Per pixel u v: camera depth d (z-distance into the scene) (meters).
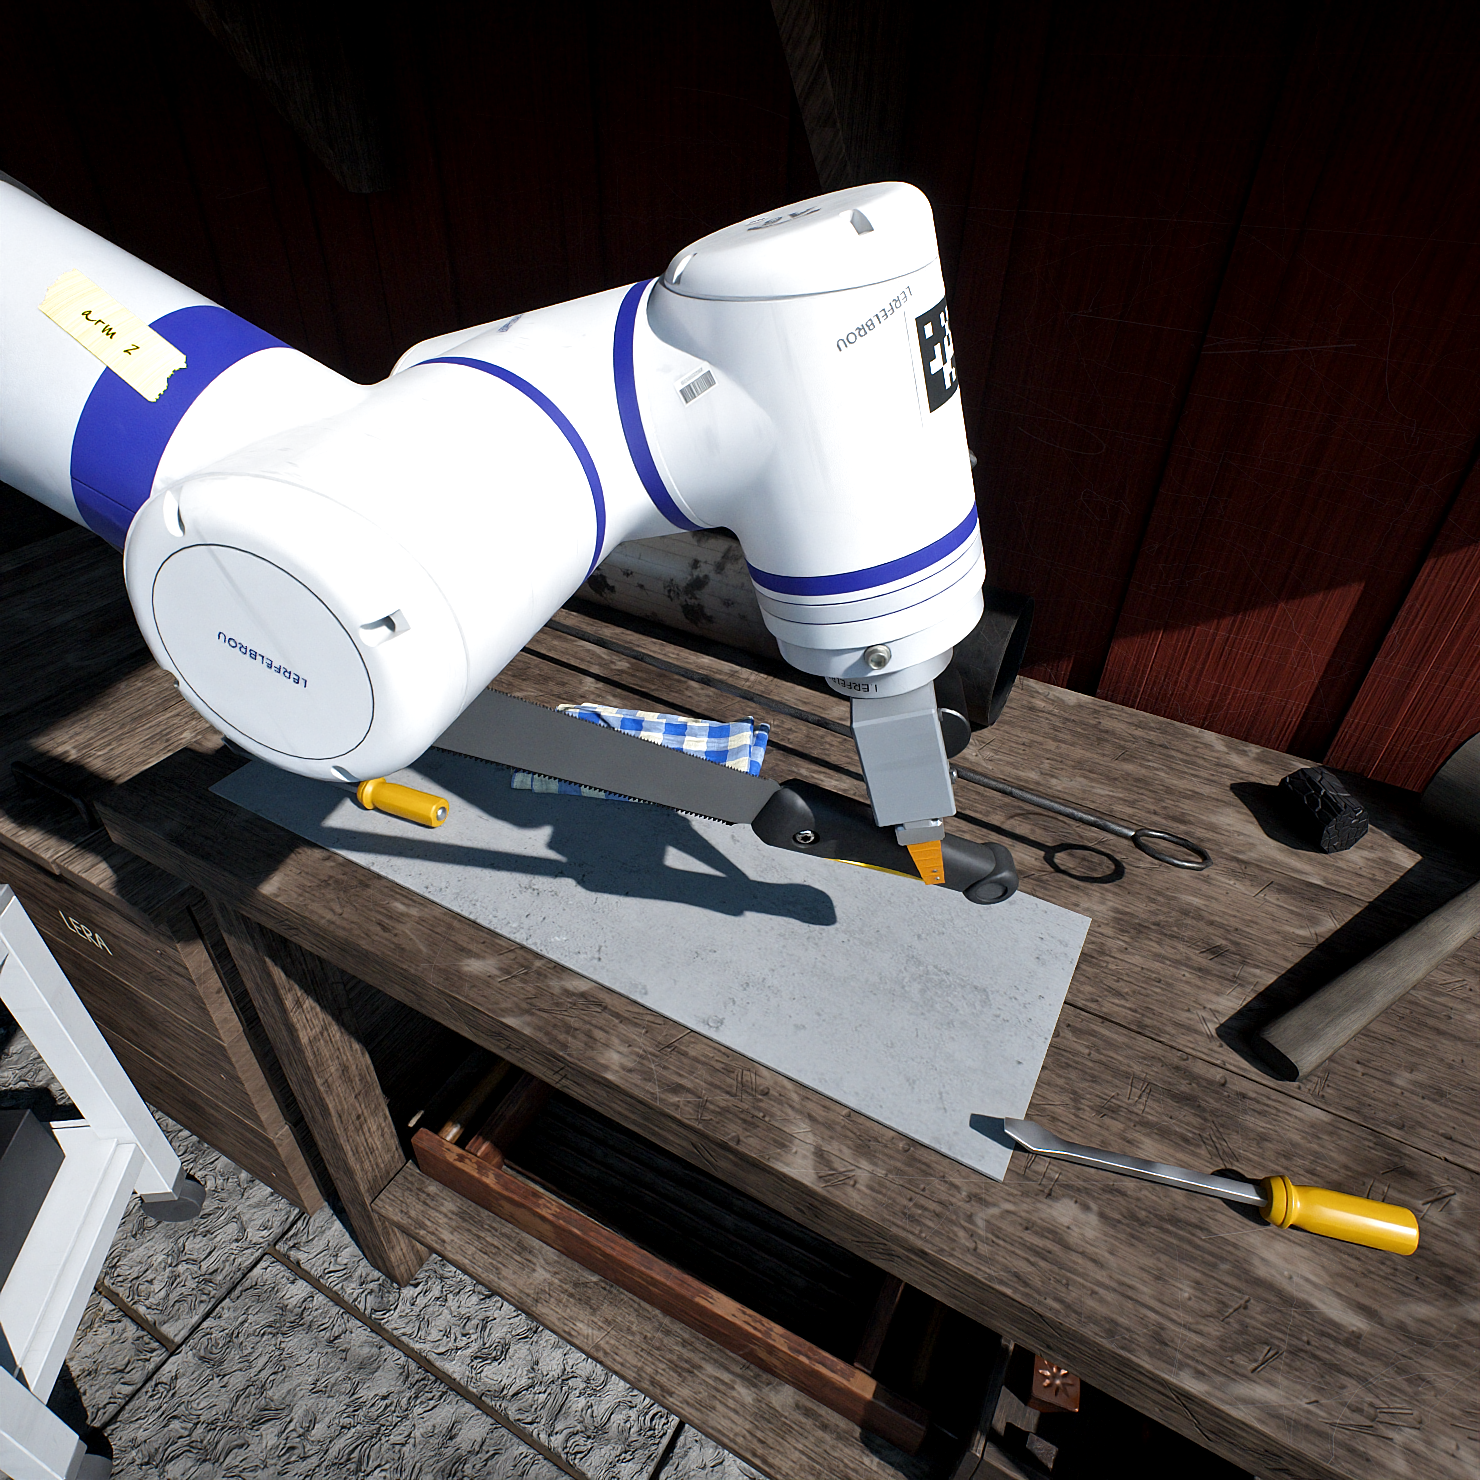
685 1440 1.089
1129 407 0.776
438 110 0.937
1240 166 0.661
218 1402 1.104
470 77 0.903
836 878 0.686
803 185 0.808
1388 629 0.763
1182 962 0.641
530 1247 1.039
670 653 0.931
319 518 0.244
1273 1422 0.430
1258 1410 0.433
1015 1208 0.504
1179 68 0.650
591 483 0.343
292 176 1.058
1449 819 0.723
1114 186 0.702
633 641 0.946
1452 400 0.672
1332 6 0.592
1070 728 0.852
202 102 1.075
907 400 0.337
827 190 0.709
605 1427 1.097
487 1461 1.067
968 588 0.389
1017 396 0.814
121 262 0.295
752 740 0.800
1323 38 0.602
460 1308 1.193
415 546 0.261
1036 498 0.852
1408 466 0.705
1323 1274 0.482
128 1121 1.116
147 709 1.125
